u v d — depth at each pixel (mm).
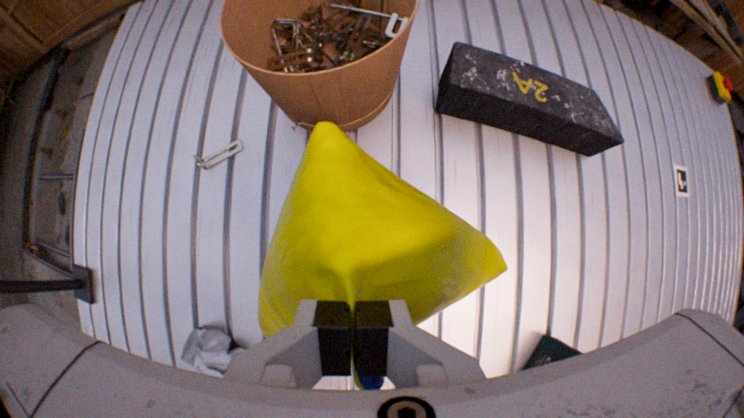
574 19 417
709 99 422
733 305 350
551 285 365
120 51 392
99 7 1078
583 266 363
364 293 96
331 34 341
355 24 368
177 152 367
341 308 85
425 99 384
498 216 366
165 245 358
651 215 373
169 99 377
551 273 370
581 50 410
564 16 416
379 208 111
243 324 340
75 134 1192
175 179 362
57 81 1230
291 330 71
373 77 254
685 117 405
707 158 396
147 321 333
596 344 344
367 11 243
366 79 250
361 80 247
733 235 375
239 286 347
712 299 353
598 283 357
